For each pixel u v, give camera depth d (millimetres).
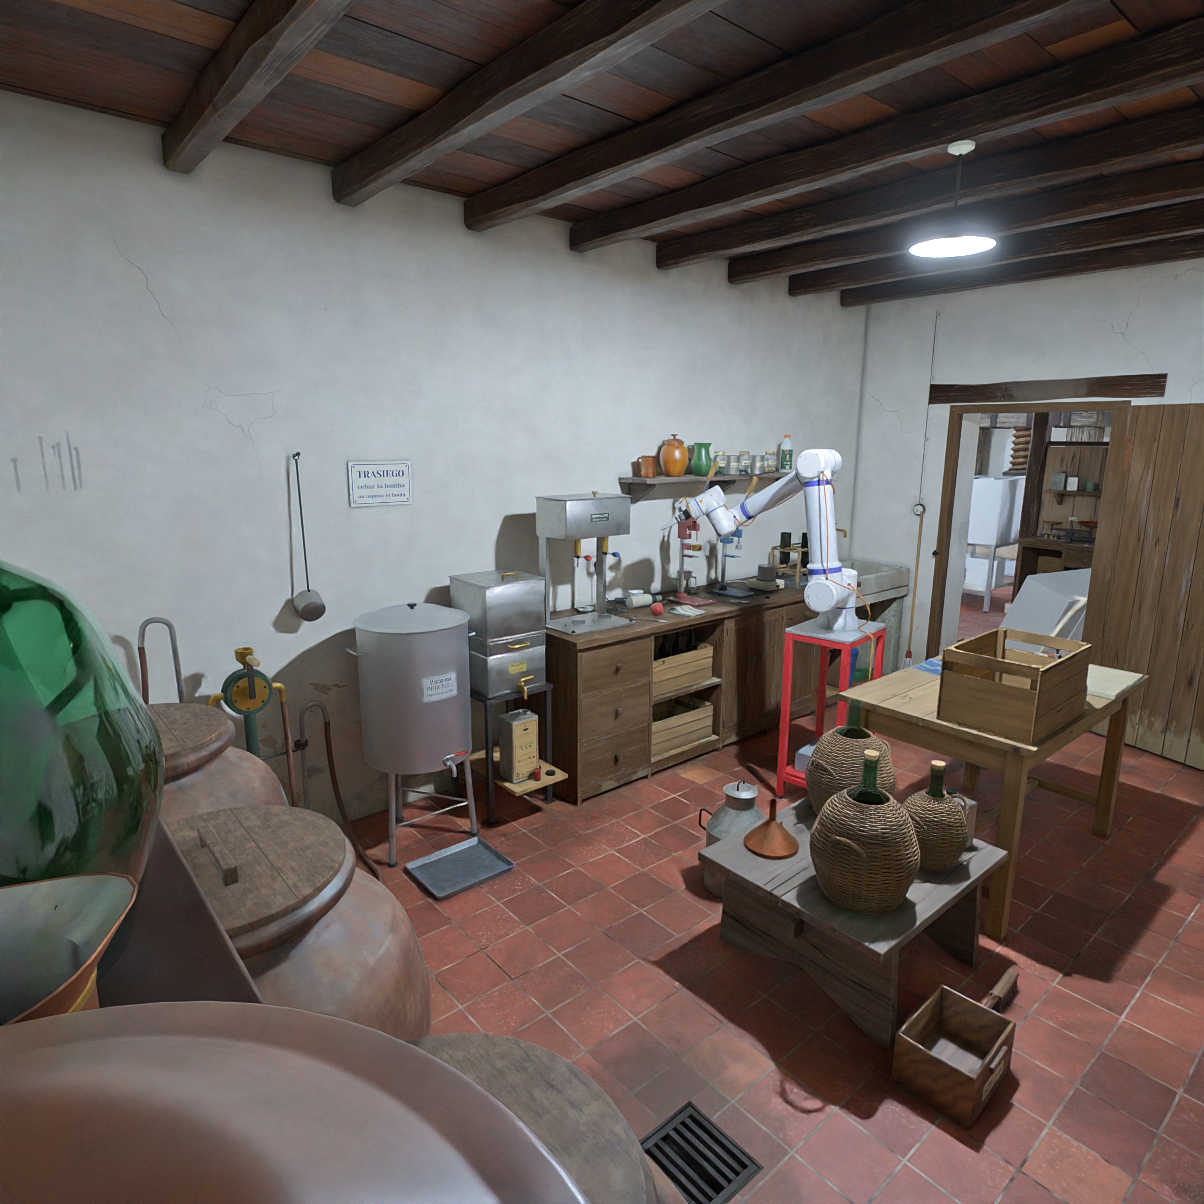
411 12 1971
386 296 3343
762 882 2466
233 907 1339
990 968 2658
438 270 3480
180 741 2060
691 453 4746
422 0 1918
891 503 5785
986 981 2594
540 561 3837
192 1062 114
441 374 3571
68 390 2666
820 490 3482
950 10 1819
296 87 2402
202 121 2346
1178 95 2415
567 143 2847
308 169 3055
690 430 4708
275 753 3350
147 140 2698
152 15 1992
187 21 2020
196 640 3067
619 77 2321
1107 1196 1860
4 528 2614
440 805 3802
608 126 2687
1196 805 3854
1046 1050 2303
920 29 1877
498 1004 2474
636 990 2541
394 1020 1439
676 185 3316
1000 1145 1992
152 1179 86
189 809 1994
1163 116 2512
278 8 1784
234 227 2917
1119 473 4505
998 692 2673
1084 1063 2256
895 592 5634
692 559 4913
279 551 3221
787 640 3724
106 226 2661
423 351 3495
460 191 3421
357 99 2485
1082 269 4336
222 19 2011
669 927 2868
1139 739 4527
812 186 2890
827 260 4175
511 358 3803
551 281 3880
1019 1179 1901
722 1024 2396
